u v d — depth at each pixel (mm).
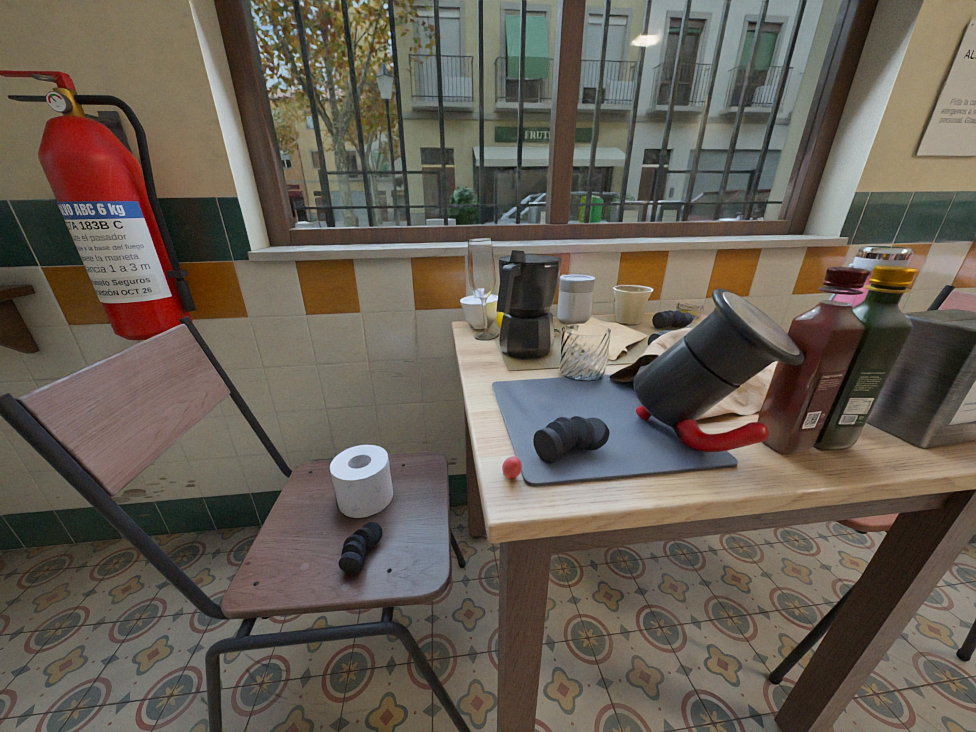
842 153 1093
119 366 550
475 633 956
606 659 897
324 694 839
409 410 1177
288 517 727
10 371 983
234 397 776
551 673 871
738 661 889
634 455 435
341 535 685
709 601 1025
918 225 1130
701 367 407
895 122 1001
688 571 1111
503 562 438
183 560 1167
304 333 1037
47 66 754
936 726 771
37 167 818
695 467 413
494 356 745
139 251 780
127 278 779
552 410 534
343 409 1147
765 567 1119
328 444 1192
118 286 778
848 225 1103
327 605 566
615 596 1042
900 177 1065
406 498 771
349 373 1102
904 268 370
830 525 1262
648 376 460
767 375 565
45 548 1214
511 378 647
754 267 1121
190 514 1237
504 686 508
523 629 460
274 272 963
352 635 548
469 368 690
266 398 1102
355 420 1168
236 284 964
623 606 1016
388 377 1122
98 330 968
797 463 425
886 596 560
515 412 530
